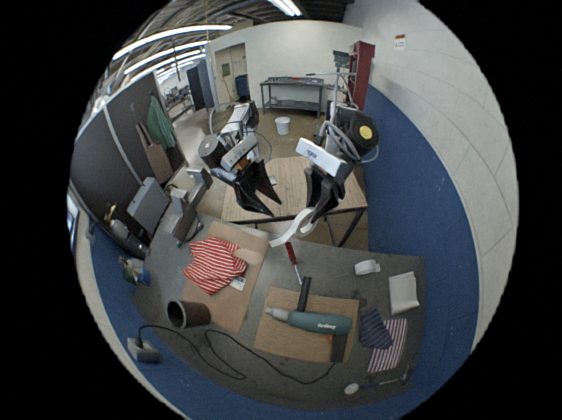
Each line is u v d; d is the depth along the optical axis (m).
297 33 1.933
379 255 0.577
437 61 0.229
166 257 0.550
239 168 0.303
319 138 0.232
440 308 0.287
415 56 0.422
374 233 1.393
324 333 0.369
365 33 1.333
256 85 3.258
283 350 0.360
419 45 0.300
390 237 1.034
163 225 0.658
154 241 0.592
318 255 0.595
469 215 0.262
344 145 0.290
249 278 0.535
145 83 0.640
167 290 0.451
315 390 0.250
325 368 0.316
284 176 0.885
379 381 0.218
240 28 1.916
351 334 0.382
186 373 0.165
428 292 0.422
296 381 0.279
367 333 0.374
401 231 0.879
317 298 0.478
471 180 0.251
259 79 3.103
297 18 4.957
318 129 2.787
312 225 0.375
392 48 0.703
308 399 0.218
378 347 0.324
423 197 0.658
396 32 0.473
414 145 0.762
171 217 0.556
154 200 1.042
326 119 0.501
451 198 0.399
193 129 3.424
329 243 1.523
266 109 3.700
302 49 2.286
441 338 0.175
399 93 0.869
